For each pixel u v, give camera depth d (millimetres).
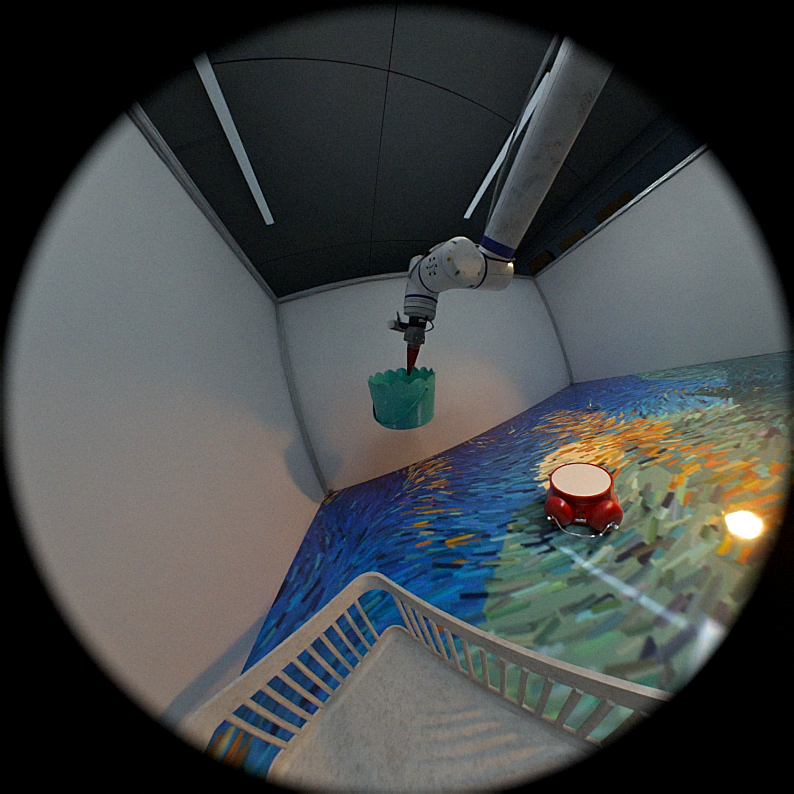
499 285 353
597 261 561
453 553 231
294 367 649
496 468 450
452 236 1488
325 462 652
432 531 302
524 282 979
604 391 590
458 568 199
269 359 506
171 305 151
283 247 1065
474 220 1280
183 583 80
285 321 648
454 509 348
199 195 150
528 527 218
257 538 222
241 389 328
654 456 171
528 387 893
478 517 295
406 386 351
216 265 255
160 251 115
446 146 579
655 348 443
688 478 97
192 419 179
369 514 428
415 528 326
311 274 1514
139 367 104
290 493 399
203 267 215
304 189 687
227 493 205
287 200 712
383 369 724
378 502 483
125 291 79
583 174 616
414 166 710
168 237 122
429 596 166
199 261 202
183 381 173
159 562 70
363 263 1629
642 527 103
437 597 162
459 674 68
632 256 391
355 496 561
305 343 663
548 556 154
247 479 265
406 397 362
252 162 405
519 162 134
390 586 126
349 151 539
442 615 84
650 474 152
